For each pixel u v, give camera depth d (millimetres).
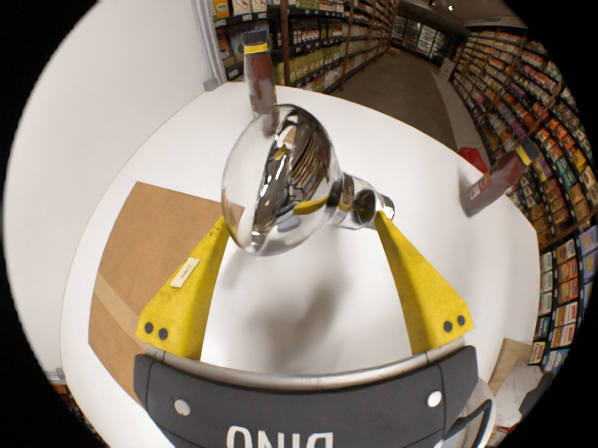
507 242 211
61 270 138
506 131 1042
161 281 192
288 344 170
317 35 895
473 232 225
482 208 202
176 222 231
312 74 1184
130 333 149
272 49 787
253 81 202
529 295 143
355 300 192
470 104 2054
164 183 269
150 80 247
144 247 212
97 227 229
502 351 107
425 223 233
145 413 79
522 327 115
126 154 302
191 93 398
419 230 228
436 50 4078
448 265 203
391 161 285
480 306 168
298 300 193
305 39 833
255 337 173
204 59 348
